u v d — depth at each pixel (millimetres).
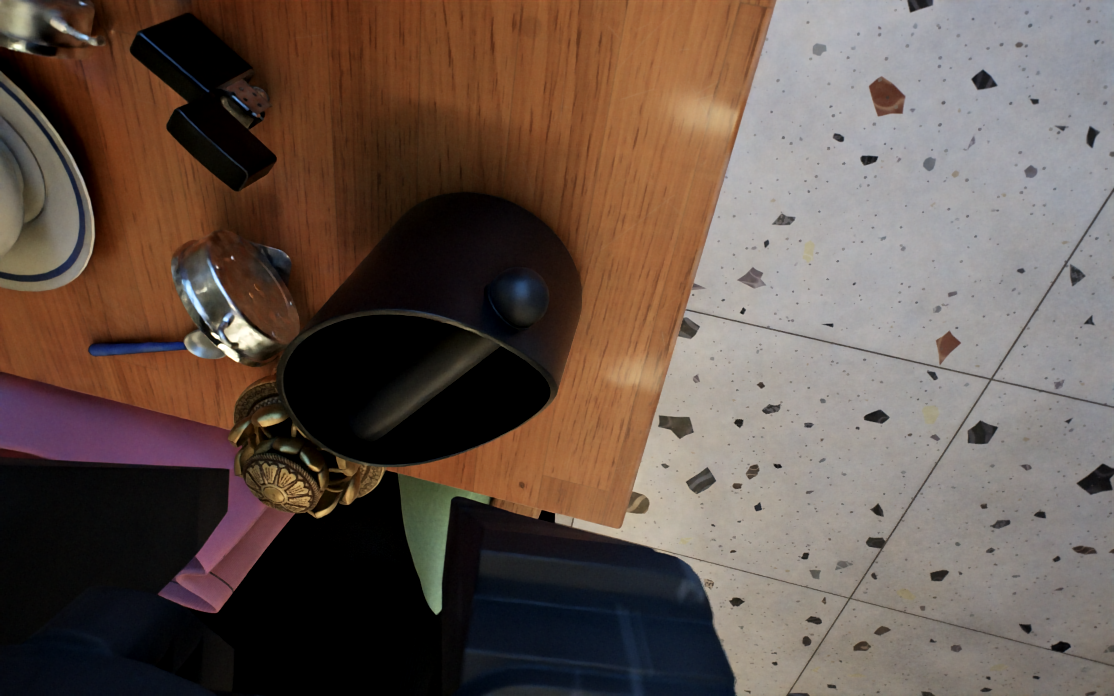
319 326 277
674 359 1304
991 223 1054
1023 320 1129
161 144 384
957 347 1178
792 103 1015
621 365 405
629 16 302
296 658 822
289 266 412
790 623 1656
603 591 89
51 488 110
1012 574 1434
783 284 1177
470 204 344
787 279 1170
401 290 282
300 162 373
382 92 342
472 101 336
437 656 861
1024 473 1292
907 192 1053
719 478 1446
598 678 78
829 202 1085
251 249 397
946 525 1397
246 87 338
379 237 389
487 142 346
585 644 82
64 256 424
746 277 1183
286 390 307
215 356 457
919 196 1053
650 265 366
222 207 399
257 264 396
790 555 1530
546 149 342
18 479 104
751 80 307
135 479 129
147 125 379
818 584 1564
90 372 501
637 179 341
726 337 1256
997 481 1313
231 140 313
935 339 1178
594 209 355
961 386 1217
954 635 1569
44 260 430
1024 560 1407
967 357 1184
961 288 1119
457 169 357
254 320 361
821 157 1050
